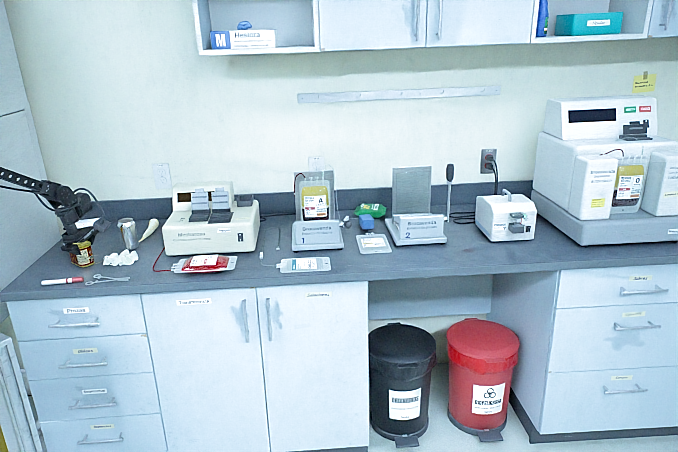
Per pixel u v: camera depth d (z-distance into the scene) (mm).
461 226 2215
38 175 2250
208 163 2366
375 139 2375
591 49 2296
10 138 2055
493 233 2015
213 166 2372
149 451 2066
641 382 2096
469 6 1939
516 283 2312
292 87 2273
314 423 2070
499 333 2275
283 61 2233
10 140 2054
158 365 1933
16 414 1546
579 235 1949
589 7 2220
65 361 1902
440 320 2729
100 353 1900
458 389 2288
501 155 2438
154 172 2360
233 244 1986
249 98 2278
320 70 2255
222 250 1992
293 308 1885
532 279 2144
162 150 2333
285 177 2410
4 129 2018
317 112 2316
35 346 1874
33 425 1595
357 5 1913
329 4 1906
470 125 2380
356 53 2240
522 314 2264
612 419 2153
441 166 2438
